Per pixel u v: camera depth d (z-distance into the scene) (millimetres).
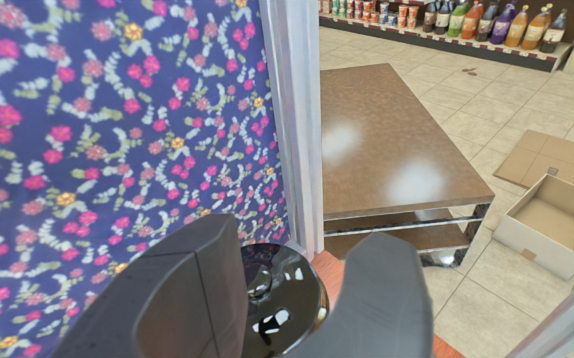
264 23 296
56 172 235
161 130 278
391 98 1614
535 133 1972
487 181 1718
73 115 226
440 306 1230
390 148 1300
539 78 2531
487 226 1494
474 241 1438
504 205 1581
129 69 238
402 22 3290
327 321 75
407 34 3308
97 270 296
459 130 2096
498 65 2774
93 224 273
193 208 345
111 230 287
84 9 203
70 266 275
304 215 443
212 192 354
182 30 252
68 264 273
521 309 1194
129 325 77
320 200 454
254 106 340
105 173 260
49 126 219
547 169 1723
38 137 217
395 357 67
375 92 1678
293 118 340
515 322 1161
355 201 1092
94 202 265
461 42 2931
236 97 318
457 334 1148
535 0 2674
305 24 292
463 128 2109
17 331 268
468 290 1268
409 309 80
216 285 119
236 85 312
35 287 262
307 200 428
